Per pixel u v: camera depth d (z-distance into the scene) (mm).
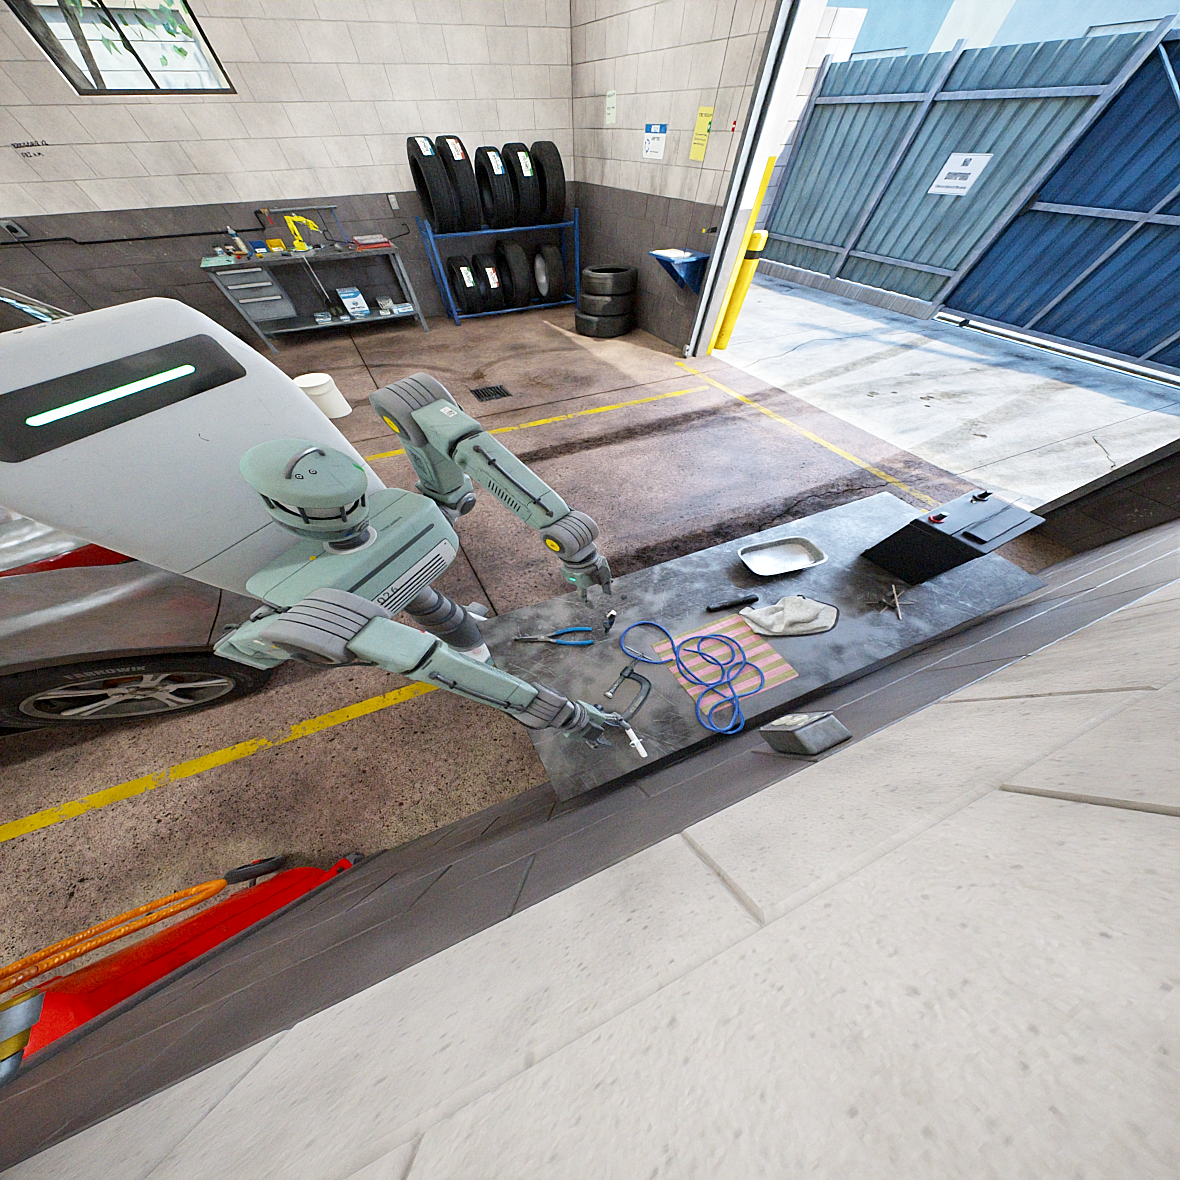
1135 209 3025
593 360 3780
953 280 3992
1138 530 1838
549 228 4336
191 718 1565
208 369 486
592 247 4329
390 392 464
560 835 541
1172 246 2958
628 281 3673
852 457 2665
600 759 701
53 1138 270
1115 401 3109
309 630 366
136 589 906
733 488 2466
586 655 836
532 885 385
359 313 4043
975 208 3659
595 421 3029
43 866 1259
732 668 810
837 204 4559
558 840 521
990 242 3664
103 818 1344
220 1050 301
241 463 419
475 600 1926
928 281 4212
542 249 4164
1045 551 2079
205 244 3491
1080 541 2033
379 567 675
